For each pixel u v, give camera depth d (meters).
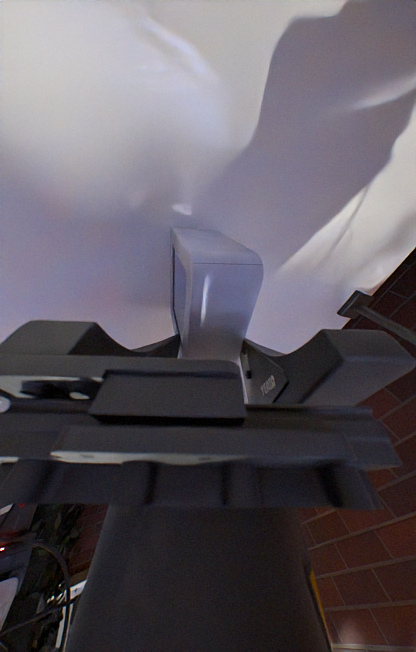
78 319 0.202
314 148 0.179
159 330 0.248
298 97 0.152
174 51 0.118
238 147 0.159
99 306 0.201
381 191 0.234
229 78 0.133
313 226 0.231
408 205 0.264
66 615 0.197
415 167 0.230
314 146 0.178
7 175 0.126
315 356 0.051
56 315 0.192
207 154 0.155
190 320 0.111
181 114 0.136
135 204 0.159
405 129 0.198
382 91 0.170
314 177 0.196
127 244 0.175
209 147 0.152
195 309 0.107
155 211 0.166
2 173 0.125
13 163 0.124
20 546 0.261
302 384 0.058
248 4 0.117
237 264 0.105
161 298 0.220
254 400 0.110
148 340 0.252
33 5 0.095
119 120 0.128
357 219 0.248
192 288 0.099
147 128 0.134
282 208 0.204
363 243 0.279
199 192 0.169
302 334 0.376
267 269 0.248
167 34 0.114
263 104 0.148
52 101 0.114
